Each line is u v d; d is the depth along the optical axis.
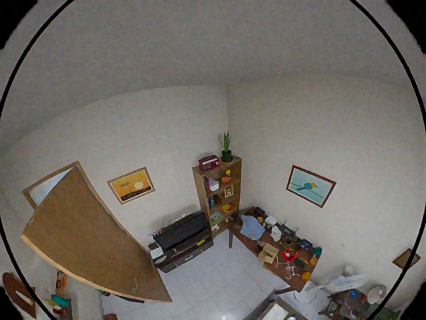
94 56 0.191
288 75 0.705
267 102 0.988
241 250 1.752
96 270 0.403
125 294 0.478
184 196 1.609
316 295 0.765
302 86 0.660
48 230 0.218
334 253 0.719
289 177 1.058
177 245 1.434
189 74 0.723
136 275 0.819
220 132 1.565
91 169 0.812
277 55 0.406
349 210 0.592
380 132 0.297
